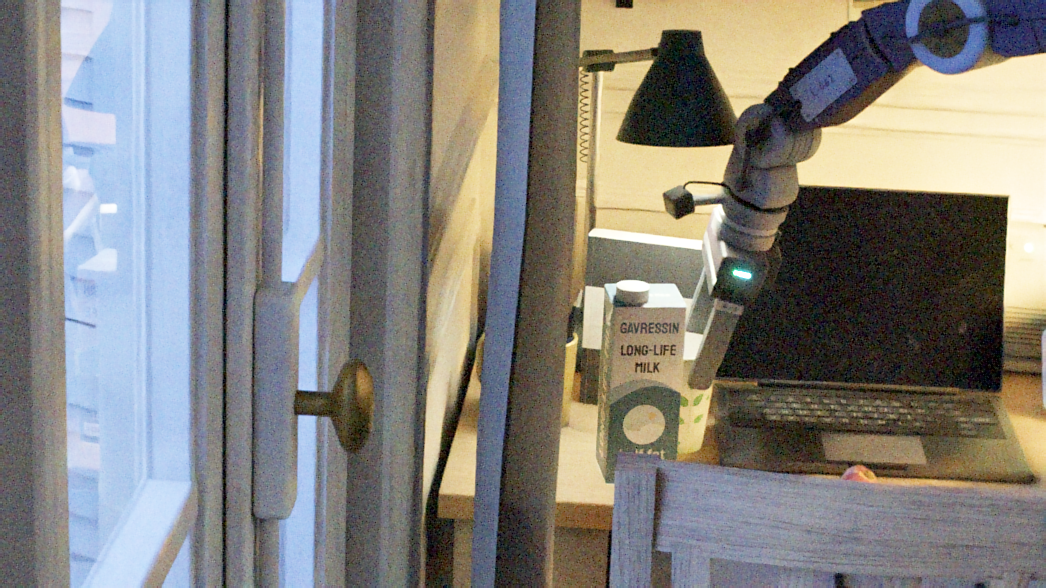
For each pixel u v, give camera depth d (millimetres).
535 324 2223
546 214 2191
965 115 2958
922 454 2627
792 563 2147
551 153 2174
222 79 1492
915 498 2114
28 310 871
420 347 2246
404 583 2292
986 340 2796
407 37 2109
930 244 2795
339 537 2168
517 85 2111
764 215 2522
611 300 2518
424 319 2239
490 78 2917
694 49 2563
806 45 2956
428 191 2201
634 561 2177
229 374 1554
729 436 2655
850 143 2989
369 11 2063
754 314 2798
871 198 2796
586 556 2549
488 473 2224
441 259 2611
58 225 962
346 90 2039
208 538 1542
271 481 1588
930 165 2990
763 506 2137
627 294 2505
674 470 2147
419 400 2262
